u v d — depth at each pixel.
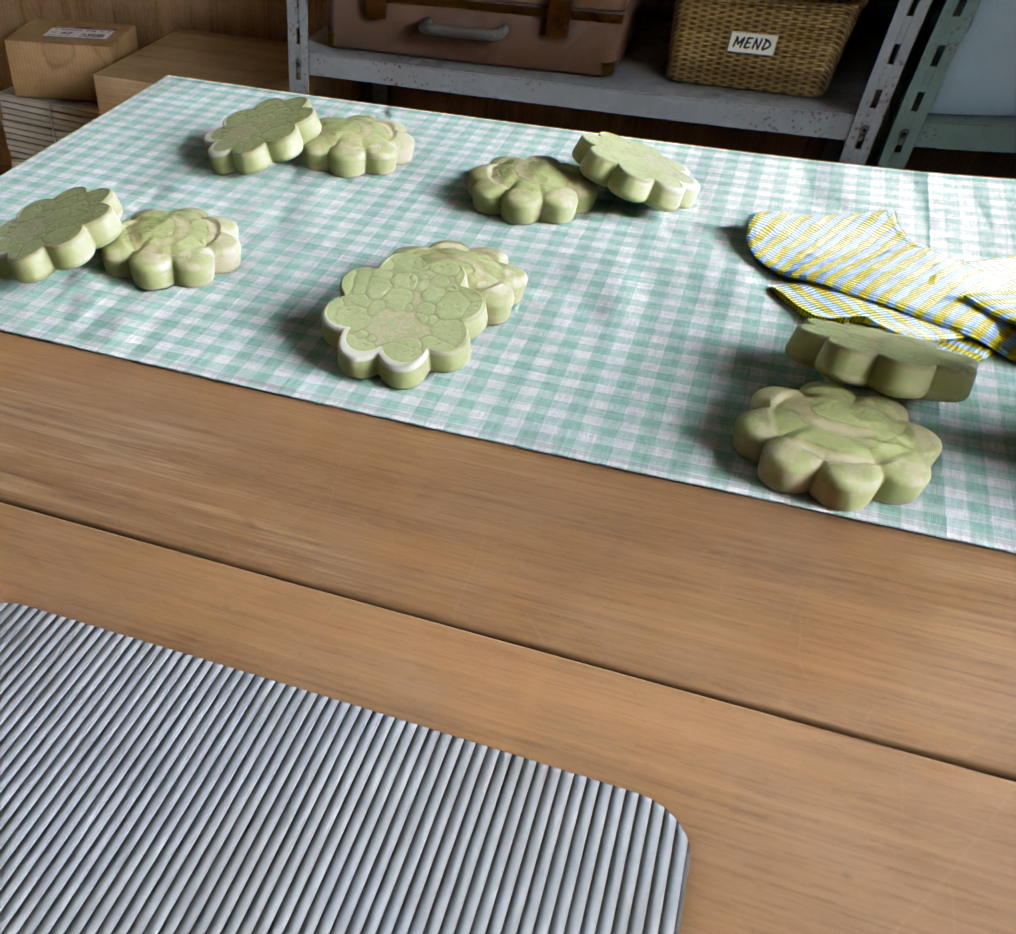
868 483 0.385
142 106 0.735
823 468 0.391
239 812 0.288
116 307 0.515
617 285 0.534
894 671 0.335
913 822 0.292
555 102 1.501
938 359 0.427
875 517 0.392
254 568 0.373
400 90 1.968
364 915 0.264
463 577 0.368
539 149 0.676
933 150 1.714
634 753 0.310
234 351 0.484
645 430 0.435
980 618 0.354
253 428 0.439
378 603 0.360
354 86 1.927
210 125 0.708
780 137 1.780
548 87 1.492
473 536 0.386
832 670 0.335
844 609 0.357
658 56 1.572
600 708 0.323
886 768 0.306
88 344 0.487
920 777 0.304
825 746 0.312
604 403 0.451
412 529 0.389
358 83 1.941
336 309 0.471
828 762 0.308
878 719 0.320
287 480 0.412
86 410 0.448
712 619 0.353
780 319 0.507
